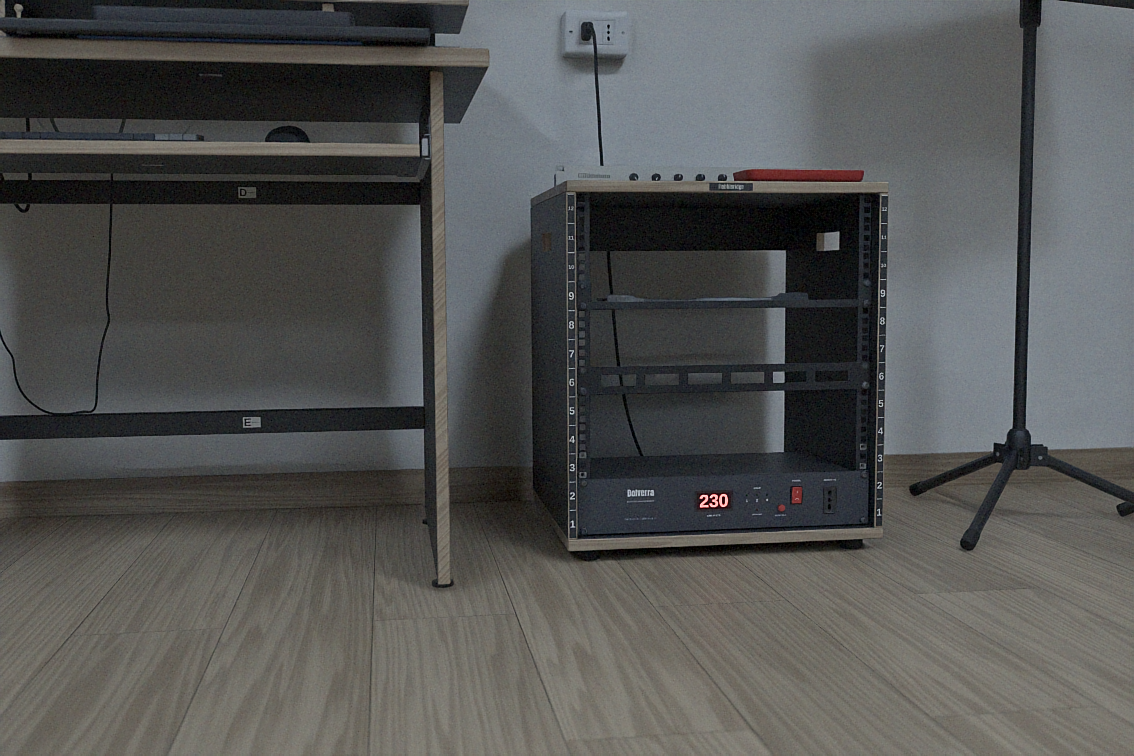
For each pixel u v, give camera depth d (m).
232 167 1.799
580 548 1.864
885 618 1.569
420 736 1.179
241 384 2.299
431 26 2.117
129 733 1.191
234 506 2.305
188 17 1.569
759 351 2.453
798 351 2.278
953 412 2.531
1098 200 2.540
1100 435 2.588
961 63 2.467
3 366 2.230
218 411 2.071
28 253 2.219
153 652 1.446
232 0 1.907
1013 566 1.840
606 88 2.359
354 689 1.313
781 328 2.456
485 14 2.310
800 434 2.276
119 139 1.669
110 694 1.302
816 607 1.622
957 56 2.465
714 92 2.393
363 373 2.333
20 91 1.797
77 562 1.900
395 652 1.440
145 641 1.489
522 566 1.858
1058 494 2.425
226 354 2.290
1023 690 1.298
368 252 2.315
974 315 2.519
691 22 2.373
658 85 2.374
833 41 2.421
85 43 1.526
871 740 1.162
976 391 2.535
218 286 2.277
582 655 1.425
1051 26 2.490
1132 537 2.033
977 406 2.538
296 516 2.250
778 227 2.313
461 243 2.341
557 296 1.924
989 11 2.467
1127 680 1.327
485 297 2.357
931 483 2.350
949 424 2.532
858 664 1.387
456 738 1.173
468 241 2.343
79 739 1.176
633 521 1.893
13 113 2.041
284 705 1.266
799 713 1.234
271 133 1.708
